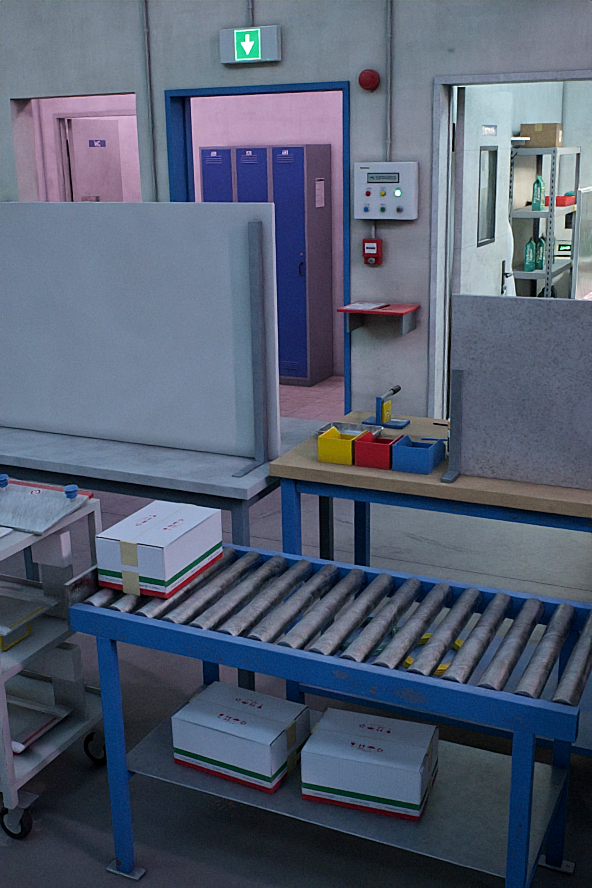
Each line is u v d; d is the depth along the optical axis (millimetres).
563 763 2455
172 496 3034
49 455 3206
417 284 5187
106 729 2440
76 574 4392
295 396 7437
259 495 3033
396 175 4993
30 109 6139
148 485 3006
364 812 2310
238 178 7494
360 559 3556
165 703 3355
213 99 7896
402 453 2801
